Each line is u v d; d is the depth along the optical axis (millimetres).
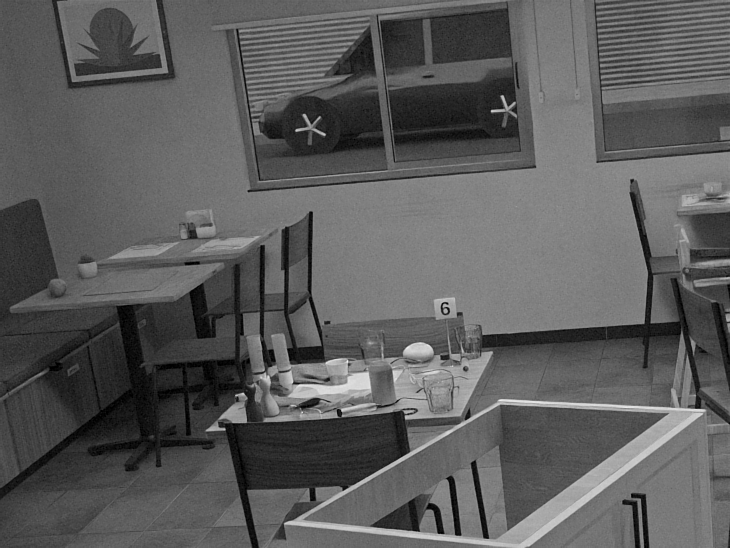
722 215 7578
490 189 7671
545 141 7551
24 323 7633
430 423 4021
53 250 8061
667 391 6823
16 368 6413
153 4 7516
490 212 7713
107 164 7864
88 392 7077
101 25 7585
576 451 3691
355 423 3825
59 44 7669
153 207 7917
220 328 8114
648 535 3213
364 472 3895
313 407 4227
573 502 3011
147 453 6615
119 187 7900
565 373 7303
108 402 7304
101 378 7234
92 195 7934
